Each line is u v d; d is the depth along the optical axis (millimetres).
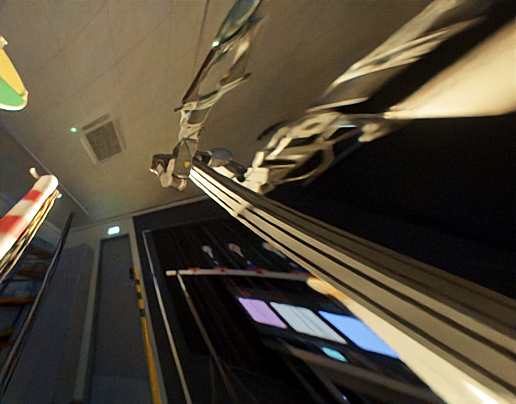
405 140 1801
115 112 1761
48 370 1719
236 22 290
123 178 2633
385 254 272
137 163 2375
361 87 399
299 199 2342
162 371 1629
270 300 1216
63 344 1787
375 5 1543
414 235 1882
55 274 2564
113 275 2572
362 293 265
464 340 226
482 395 231
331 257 276
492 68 150
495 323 220
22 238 284
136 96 1673
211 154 611
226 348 1458
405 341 249
